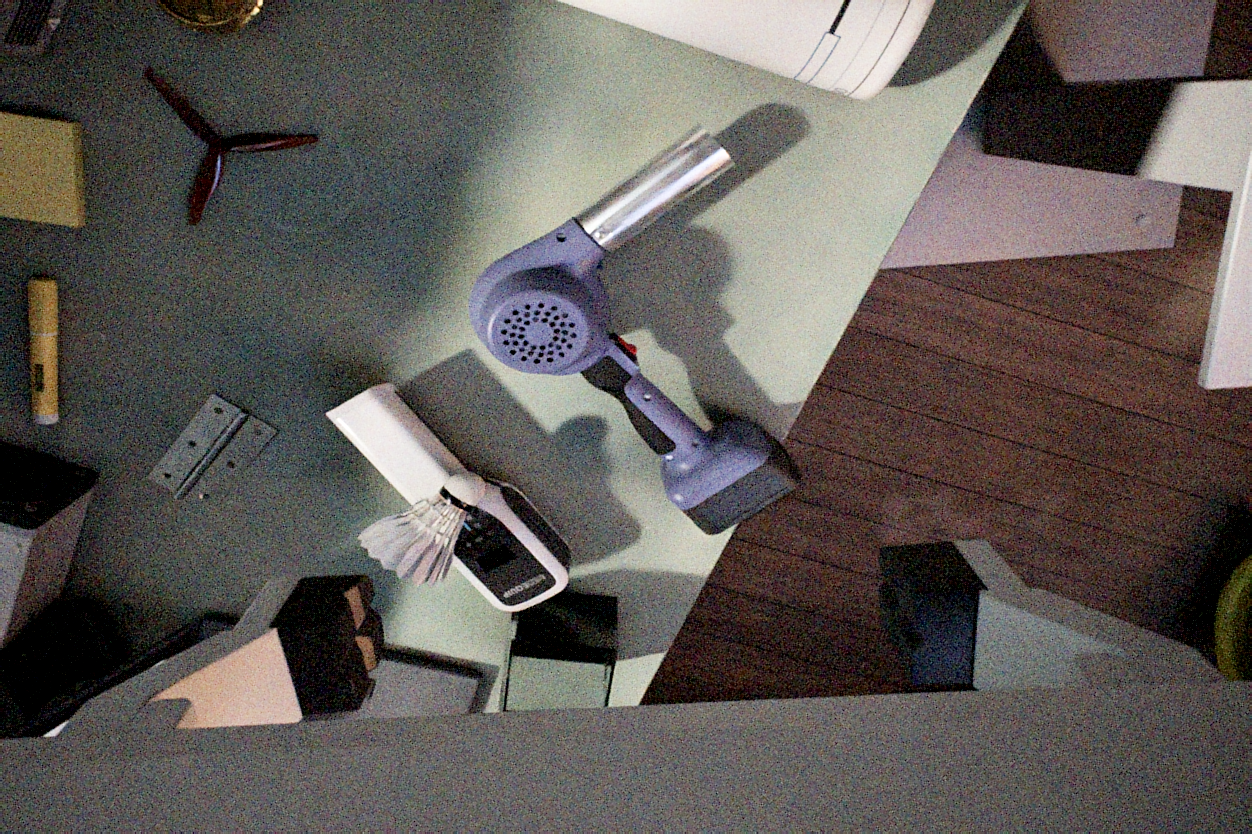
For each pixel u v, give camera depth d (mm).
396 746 89
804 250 616
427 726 92
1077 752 81
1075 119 1033
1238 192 589
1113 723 85
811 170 594
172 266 630
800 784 80
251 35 567
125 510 711
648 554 718
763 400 662
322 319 643
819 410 1481
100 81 581
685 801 79
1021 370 1445
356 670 134
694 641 1676
